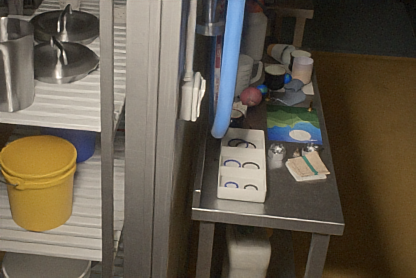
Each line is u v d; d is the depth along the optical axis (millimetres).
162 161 1467
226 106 1647
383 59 4607
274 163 2019
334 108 3992
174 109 1397
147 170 1469
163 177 1488
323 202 1858
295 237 2962
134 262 1624
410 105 4045
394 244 2942
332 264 2819
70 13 2146
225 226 2667
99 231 1942
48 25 2081
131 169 1488
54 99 1749
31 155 2016
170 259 1826
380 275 2772
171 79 1363
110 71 1496
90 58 1856
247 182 1925
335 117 3898
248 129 2112
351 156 3542
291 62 2544
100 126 1635
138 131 1436
